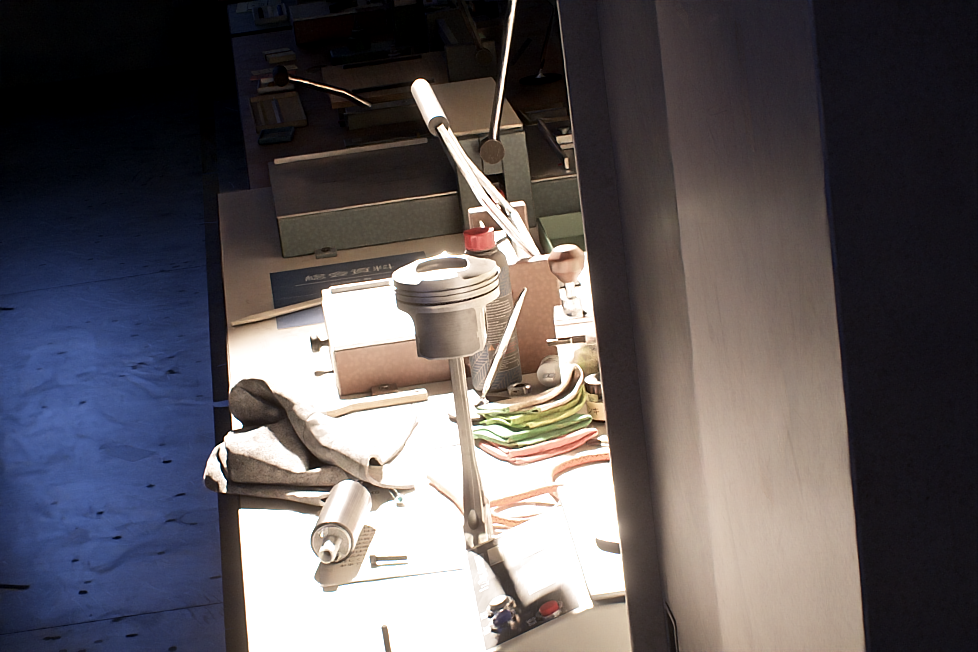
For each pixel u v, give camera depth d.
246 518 2.836
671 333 1.898
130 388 6.536
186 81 10.434
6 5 10.298
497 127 3.819
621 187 2.050
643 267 1.992
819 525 1.334
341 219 3.876
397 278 2.497
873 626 1.220
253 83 5.601
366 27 5.961
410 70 5.235
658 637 2.167
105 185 8.815
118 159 9.193
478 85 4.178
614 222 2.082
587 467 2.860
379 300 3.364
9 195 8.855
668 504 2.042
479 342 2.488
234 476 2.907
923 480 1.206
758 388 1.453
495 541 2.515
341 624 2.512
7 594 5.270
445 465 2.923
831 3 1.150
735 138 1.413
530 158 4.029
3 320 7.308
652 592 2.158
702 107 1.502
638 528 2.144
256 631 2.528
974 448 1.204
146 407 6.368
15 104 10.389
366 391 3.212
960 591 1.220
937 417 1.199
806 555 1.381
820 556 1.343
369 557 2.653
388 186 3.965
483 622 2.351
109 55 10.383
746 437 1.515
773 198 1.332
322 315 3.563
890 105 1.163
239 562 5.290
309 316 3.566
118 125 9.781
